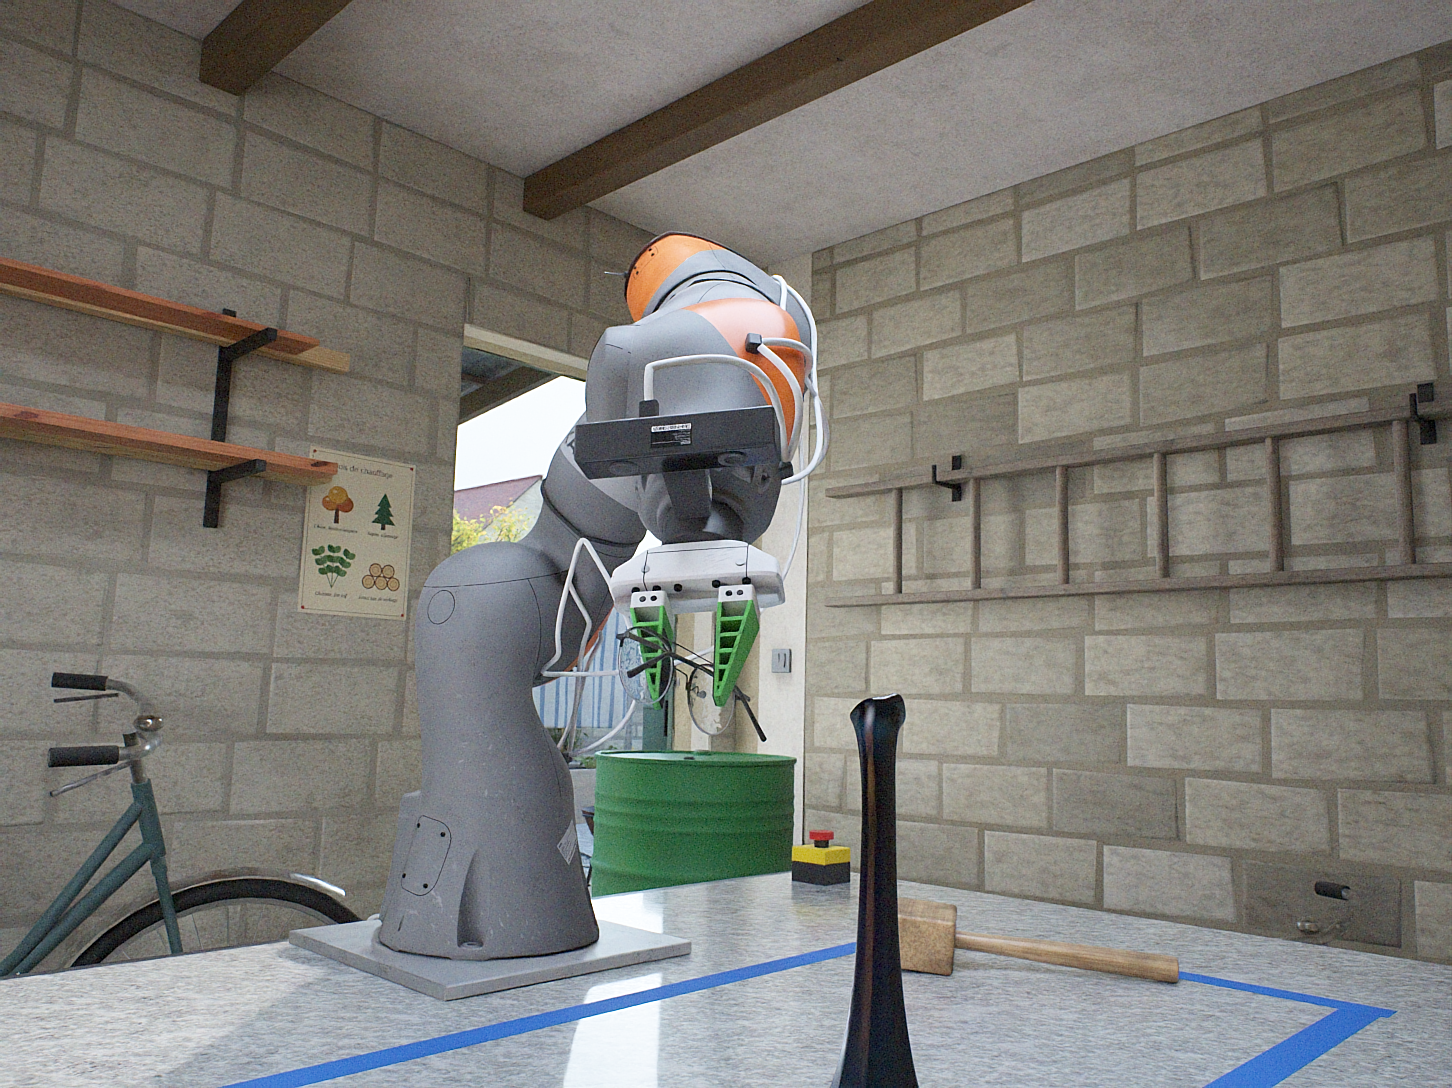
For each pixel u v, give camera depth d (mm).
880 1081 603
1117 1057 923
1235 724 2731
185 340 2632
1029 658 3134
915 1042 949
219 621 2640
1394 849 2468
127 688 2270
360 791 2863
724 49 2695
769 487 751
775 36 2637
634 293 1133
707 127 2846
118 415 2516
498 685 1199
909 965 1195
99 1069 828
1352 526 2602
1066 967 1243
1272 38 2592
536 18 2592
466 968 1105
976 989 1134
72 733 2401
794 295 1208
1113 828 2910
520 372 4937
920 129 3043
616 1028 966
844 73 2586
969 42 2640
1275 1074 889
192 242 2663
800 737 3668
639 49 2704
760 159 3235
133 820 2091
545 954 1174
